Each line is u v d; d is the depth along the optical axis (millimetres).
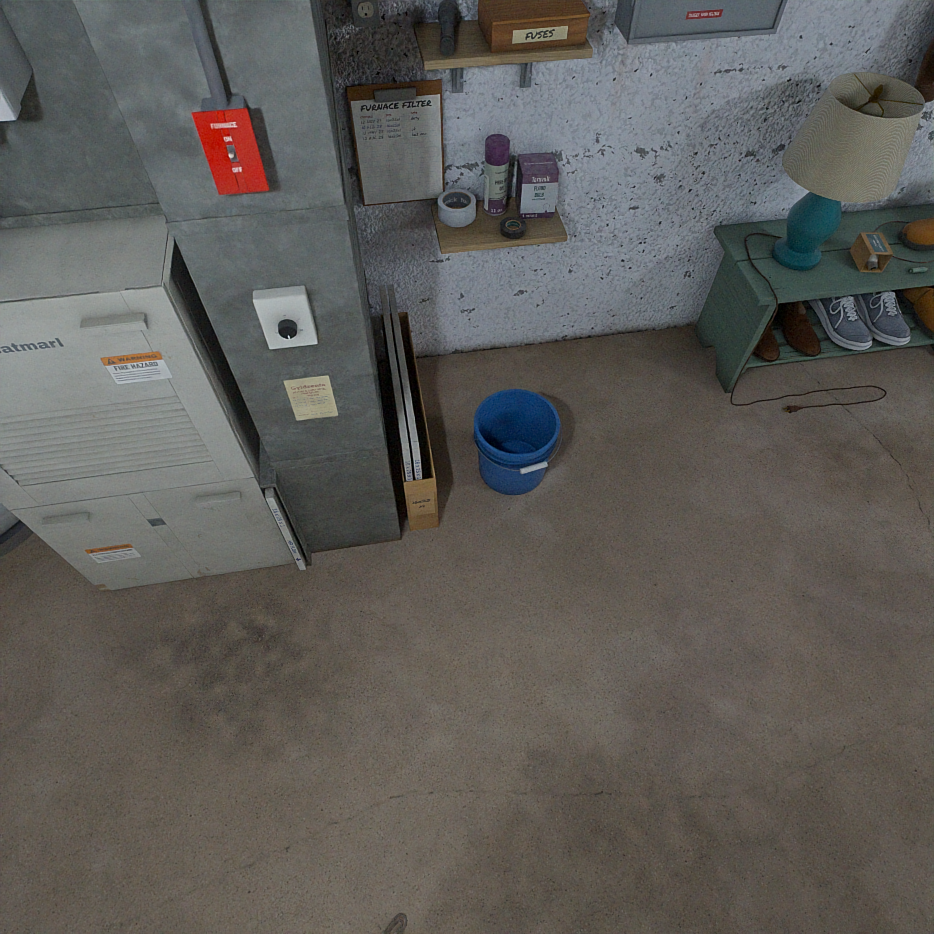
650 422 2230
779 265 2000
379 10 1460
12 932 1432
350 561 1932
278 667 1757
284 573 1908
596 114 1753
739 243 2056
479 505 2042
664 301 2367
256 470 1545
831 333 2263
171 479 1473
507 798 1588
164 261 1120
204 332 1262
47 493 1439
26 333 1086
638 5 1439
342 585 1889
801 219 1881
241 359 1268
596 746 1656
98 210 1161
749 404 2273
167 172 948
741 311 2127
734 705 1715
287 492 1664
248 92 879
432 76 1598
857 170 1654
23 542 1955
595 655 1784
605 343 2433
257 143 936
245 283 1127
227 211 1013
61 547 1621
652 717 1696
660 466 2131
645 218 2045
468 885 1489
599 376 2343
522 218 1835
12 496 1427
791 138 1909
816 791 1604
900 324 2230
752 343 2104
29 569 1907
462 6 1485
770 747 1659
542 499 2057
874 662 1782
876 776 1624
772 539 1987
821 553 1963
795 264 1976
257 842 1531
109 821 1552
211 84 834
